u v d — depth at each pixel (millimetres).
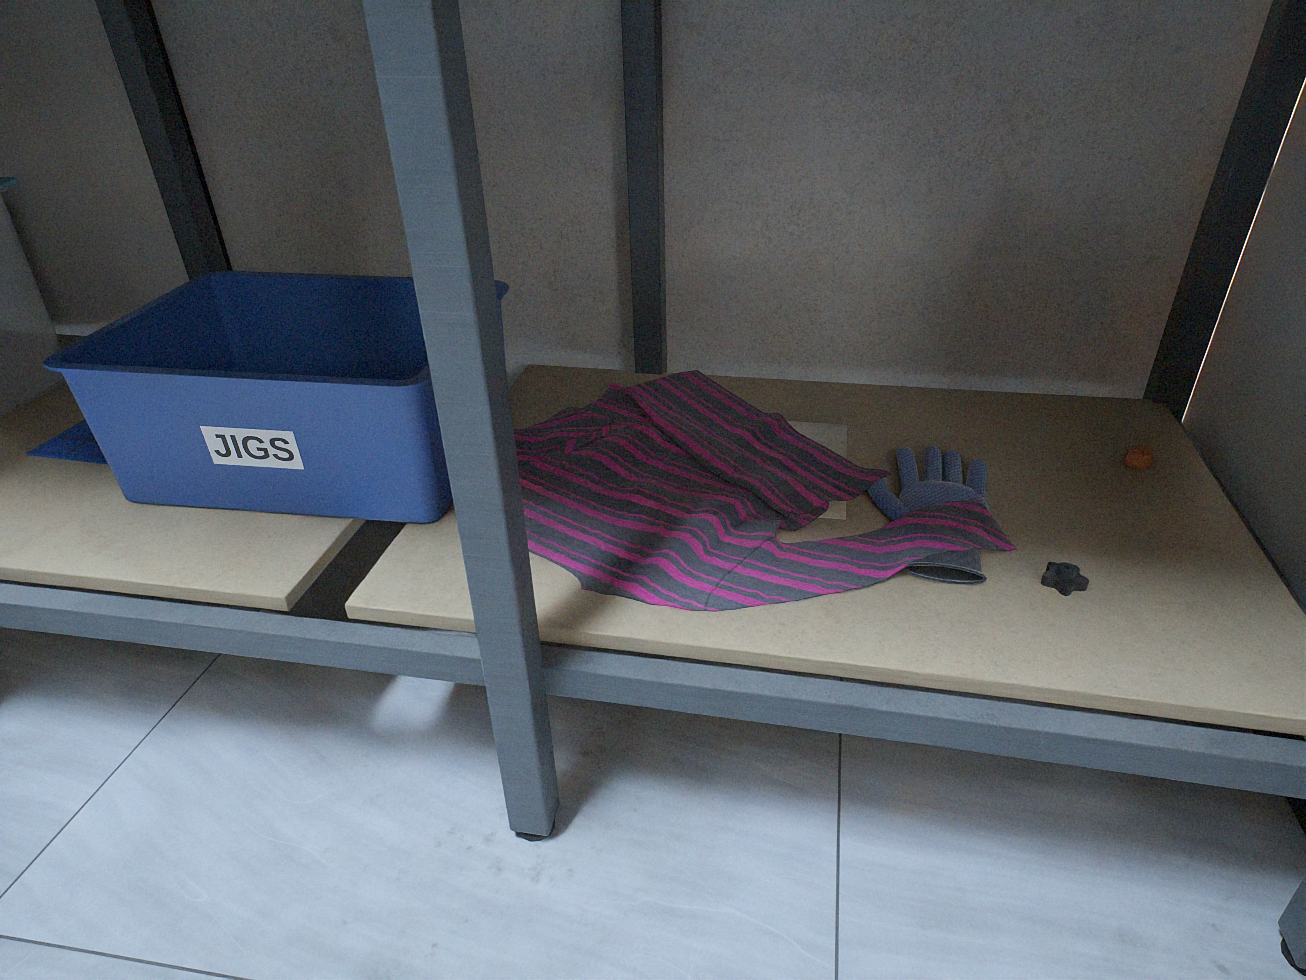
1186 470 969
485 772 917
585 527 904
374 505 914
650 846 837
